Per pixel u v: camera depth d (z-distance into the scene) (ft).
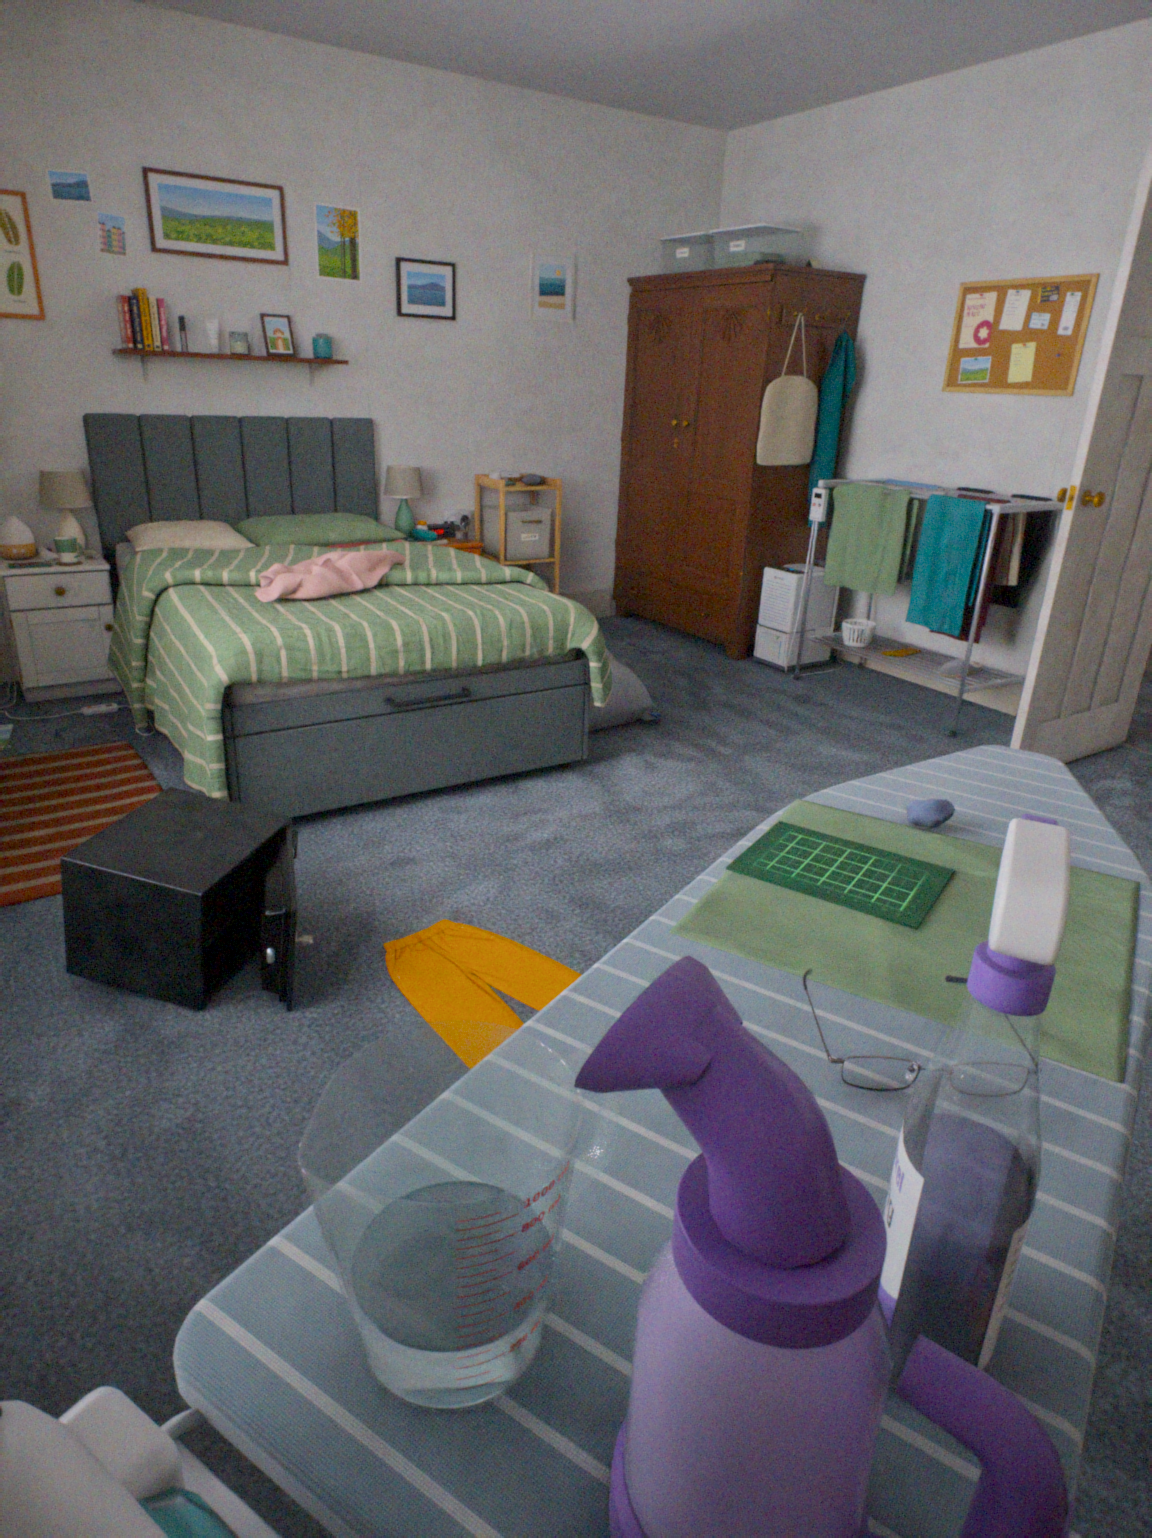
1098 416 10.178
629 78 14.266
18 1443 0.937
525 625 10.381
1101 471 10.625
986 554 12.288
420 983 7.377
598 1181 1.835
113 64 12.209
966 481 14.269
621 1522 1.208
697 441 16.211
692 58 13.278
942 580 12.893
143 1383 4.454
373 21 12.395
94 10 11.943
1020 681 13.620
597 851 9.594
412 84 14.107
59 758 11.193
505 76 14.421
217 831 7.357
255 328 14.060
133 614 11.023
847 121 14.961
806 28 12.011
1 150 11.907
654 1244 1.707
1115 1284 5.155
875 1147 1.946
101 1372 4.496
